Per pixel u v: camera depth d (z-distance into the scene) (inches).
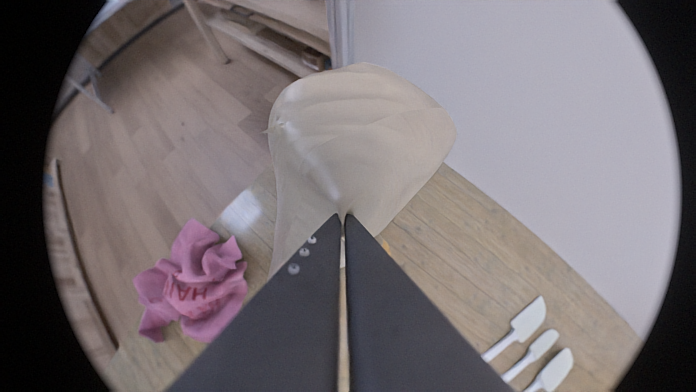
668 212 5.02
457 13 6.75
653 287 7.37
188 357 10.04
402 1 7.69
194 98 58.07
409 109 4.91
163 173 48.97
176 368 9.65
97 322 30.40
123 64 66.91
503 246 13.38
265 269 12.35
